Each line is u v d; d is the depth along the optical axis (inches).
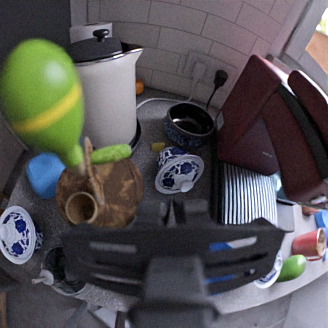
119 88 7.19
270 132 5.95
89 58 4.89
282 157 4.88
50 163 9.14
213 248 9.57
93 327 22.51
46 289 25.31
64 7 9.35
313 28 4.44
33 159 8.97
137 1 8.20
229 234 2.57
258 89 7.14
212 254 2.64
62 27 12.44
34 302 20.83
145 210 4.30
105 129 8.79
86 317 24.08
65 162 2.91
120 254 2.79
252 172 11.89
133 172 7.09
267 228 2.54
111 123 8.68
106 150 4.26
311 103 3.21
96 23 8.95
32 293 22.47
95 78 5.85
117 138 10.05
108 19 10.07
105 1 7.96
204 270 2.74
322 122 2.76
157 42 12.52
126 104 8.58
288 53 9.35
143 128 14.45
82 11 8.58
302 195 3.63
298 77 3.73
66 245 2.92
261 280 6.46
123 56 5.90
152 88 18.39
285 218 10.87
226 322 27.57
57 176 9.16
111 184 6.62
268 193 11.12
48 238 8.02
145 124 14.77
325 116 2.58
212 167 12.81
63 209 5.57
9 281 20.81
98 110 7.45
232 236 2.57
